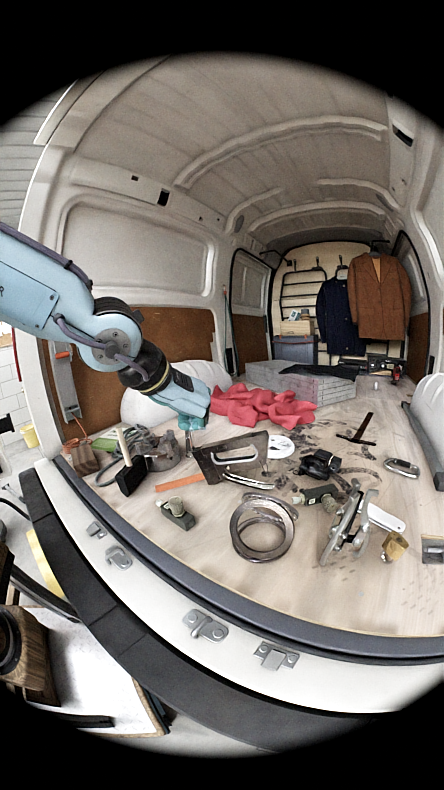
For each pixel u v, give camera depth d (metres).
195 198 0.904
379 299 1.278
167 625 0.202
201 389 0.346
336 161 0.524
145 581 0.282
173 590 0.268
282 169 0.710
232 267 1.506
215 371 1.243
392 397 0.960
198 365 1.165
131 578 0.284
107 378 0.903
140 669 0.128
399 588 0.162
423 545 0.229
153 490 0.486
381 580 0.190
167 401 0.297
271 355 2.403
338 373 0.930
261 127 0.385
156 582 0.282
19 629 0.089
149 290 1.031
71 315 0.154
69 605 0.372
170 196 0.778
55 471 0.621
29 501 0.477
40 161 0.217
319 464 0.457
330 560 0.258
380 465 0.464
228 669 0.131
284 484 0.471
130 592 0.255
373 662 0.078
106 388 0.902
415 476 0.371
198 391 0.335
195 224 1.047
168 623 0.206
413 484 0.361
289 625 0.176
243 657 0.149
